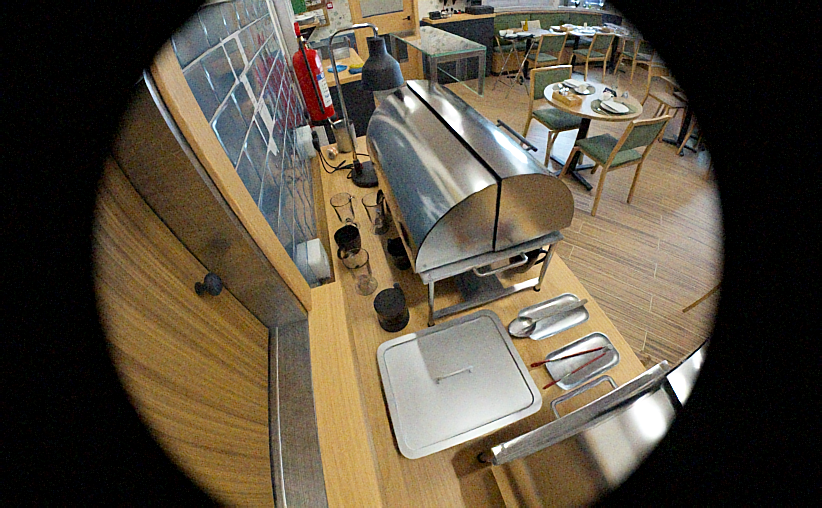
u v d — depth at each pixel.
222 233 0.373
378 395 0.673
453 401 0.592
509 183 0.489
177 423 0.251
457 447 0.579
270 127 0.677
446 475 0.545
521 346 0.713
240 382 0.402
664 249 1.893
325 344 0.532
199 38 0.348
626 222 2.113
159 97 0.245
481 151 0.543
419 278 0.893
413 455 0.524
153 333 0.265
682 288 1.662
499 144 0.565
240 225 0.386
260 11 0.859
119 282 0.235
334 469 0.391
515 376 0.610
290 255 0.566
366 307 0.844
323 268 0.720
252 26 0.704
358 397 0.462
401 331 0.780
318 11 3.610
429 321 0.756
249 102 0.548
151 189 0.297
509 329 0.720
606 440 0.242
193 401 0.291
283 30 1.987
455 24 3.865
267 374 0.494
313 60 1.284
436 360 0.656
